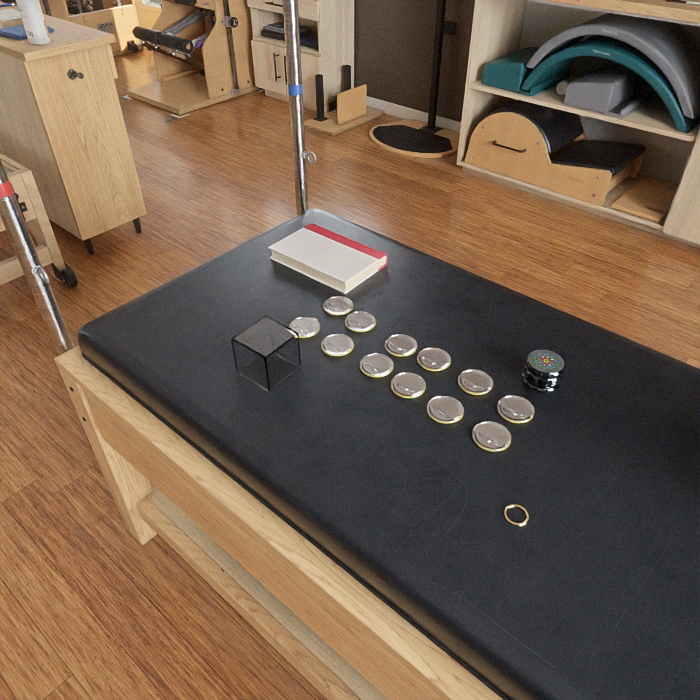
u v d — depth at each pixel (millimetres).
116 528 1533
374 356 1045
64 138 2223
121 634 1329
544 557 757
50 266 2359
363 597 786
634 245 2597
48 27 2187
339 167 3217
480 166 3045
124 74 4492
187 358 1048
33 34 2047
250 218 2785
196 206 2877
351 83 3869
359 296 1189
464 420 936
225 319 1133
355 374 1016
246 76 4072
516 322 1125
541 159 2807
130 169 2480
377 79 3772
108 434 1185
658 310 2239
